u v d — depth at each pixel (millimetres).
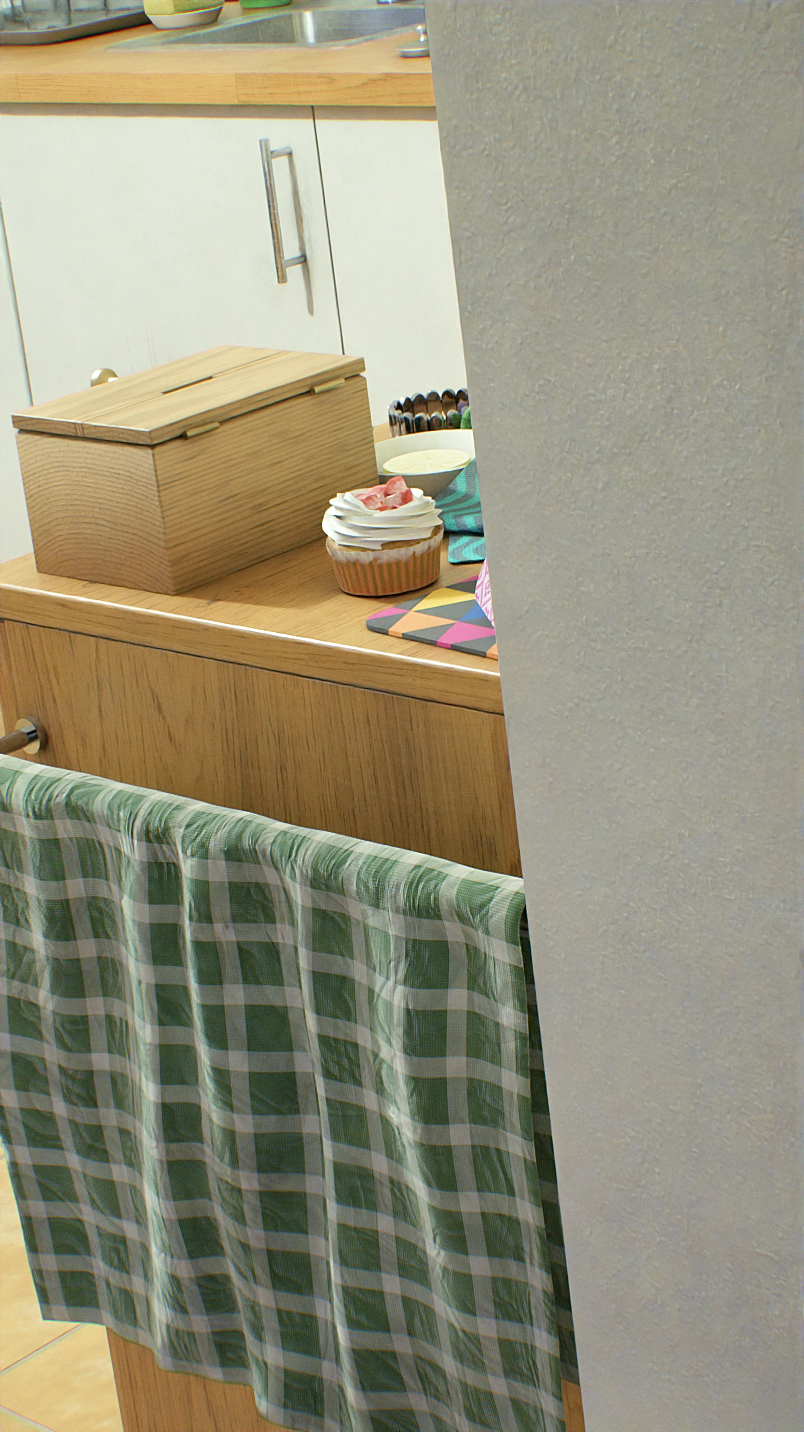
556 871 1348
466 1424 1565
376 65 3421
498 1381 1534
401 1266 1562
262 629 1597
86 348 3897
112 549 1700
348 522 1616
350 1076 1539
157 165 3693
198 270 3702
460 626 1550
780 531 1198
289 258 3584
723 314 1184
